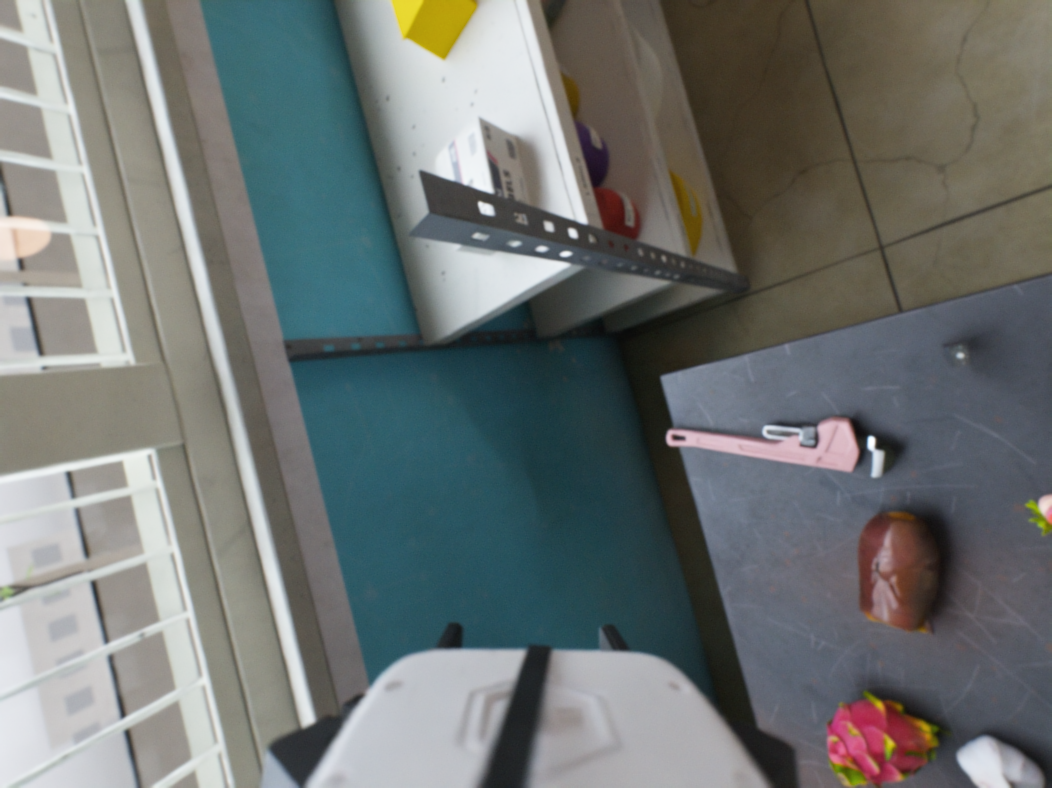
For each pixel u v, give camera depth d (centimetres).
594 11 86.6
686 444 59.1
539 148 55.3
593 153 83.4
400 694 10.1
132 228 64.3
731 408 55.4
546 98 53.3
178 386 63.0
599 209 77.6
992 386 38.5
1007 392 37.9
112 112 64.4
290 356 64.3
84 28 65.4
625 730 8.6
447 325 76.8
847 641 50.3
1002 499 39.2
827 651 52.0
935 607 44.0
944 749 45.4
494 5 56.7
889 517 42.4
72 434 53.4
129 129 65.6
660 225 84.2
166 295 64.4
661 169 82.4
